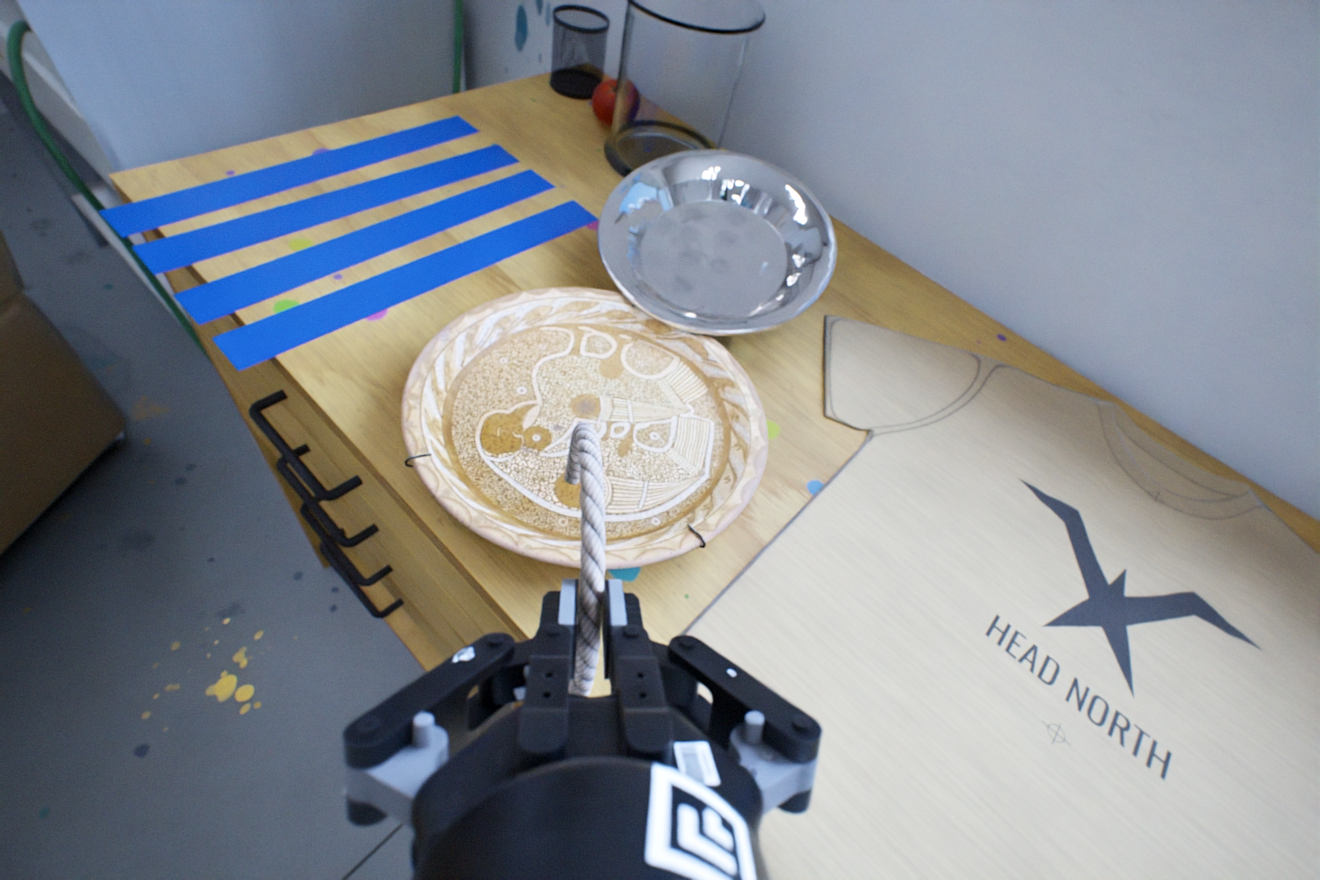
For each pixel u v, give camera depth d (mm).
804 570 511
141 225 616
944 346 729
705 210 716
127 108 889
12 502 1154
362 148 762
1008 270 766
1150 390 727
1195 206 619
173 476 1411
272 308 583
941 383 685
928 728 450
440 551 492
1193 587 574
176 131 945
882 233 852
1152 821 439
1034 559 560
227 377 839
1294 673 537
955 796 424
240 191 673
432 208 715
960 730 453
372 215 690
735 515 487
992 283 786
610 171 833
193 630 1228
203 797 1075
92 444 1283
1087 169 662
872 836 399
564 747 151
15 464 1141
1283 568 609
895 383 671
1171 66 582
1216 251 626
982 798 427
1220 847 438
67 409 1210
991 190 734
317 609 1293
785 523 541
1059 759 454
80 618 1208
